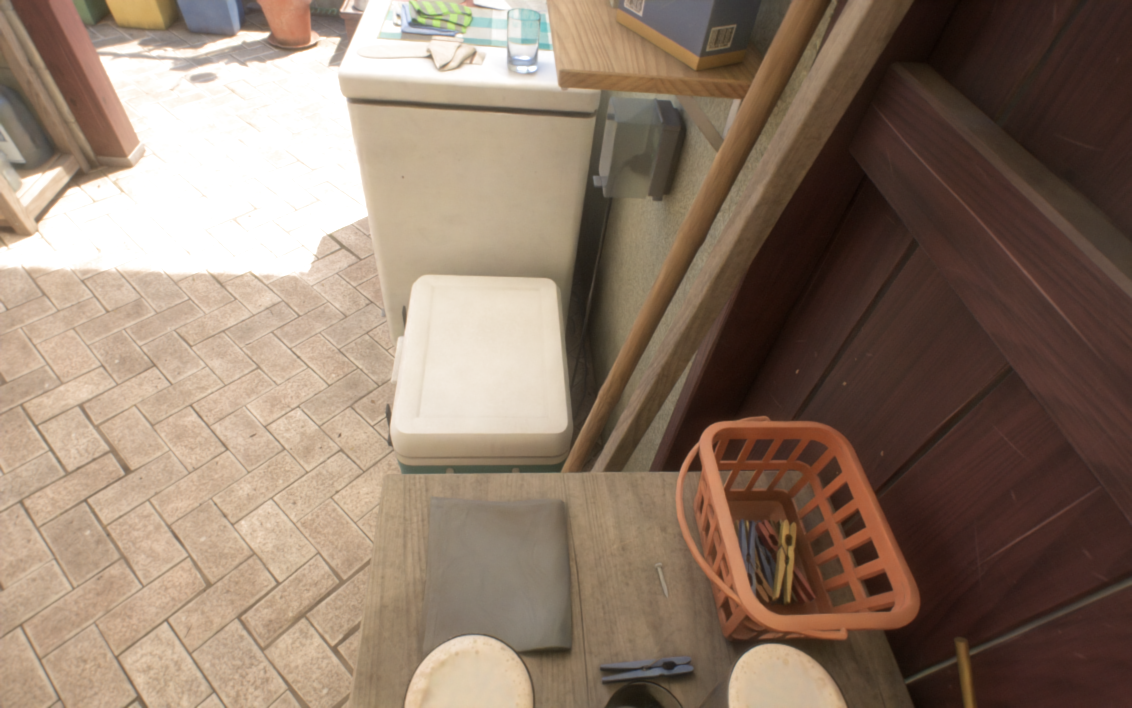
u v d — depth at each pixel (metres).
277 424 1.576
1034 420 0.420
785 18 0.469
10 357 1.640
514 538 0.583
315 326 1.823
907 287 0.552
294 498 1.440
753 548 0.558
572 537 0.596
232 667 1.187
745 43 0.624
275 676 1.185
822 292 0.696
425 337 1.310
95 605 1.240
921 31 0.507
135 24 3.093
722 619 0.528
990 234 0.414
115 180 2.228
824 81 0.430
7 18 1.872
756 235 0.532
